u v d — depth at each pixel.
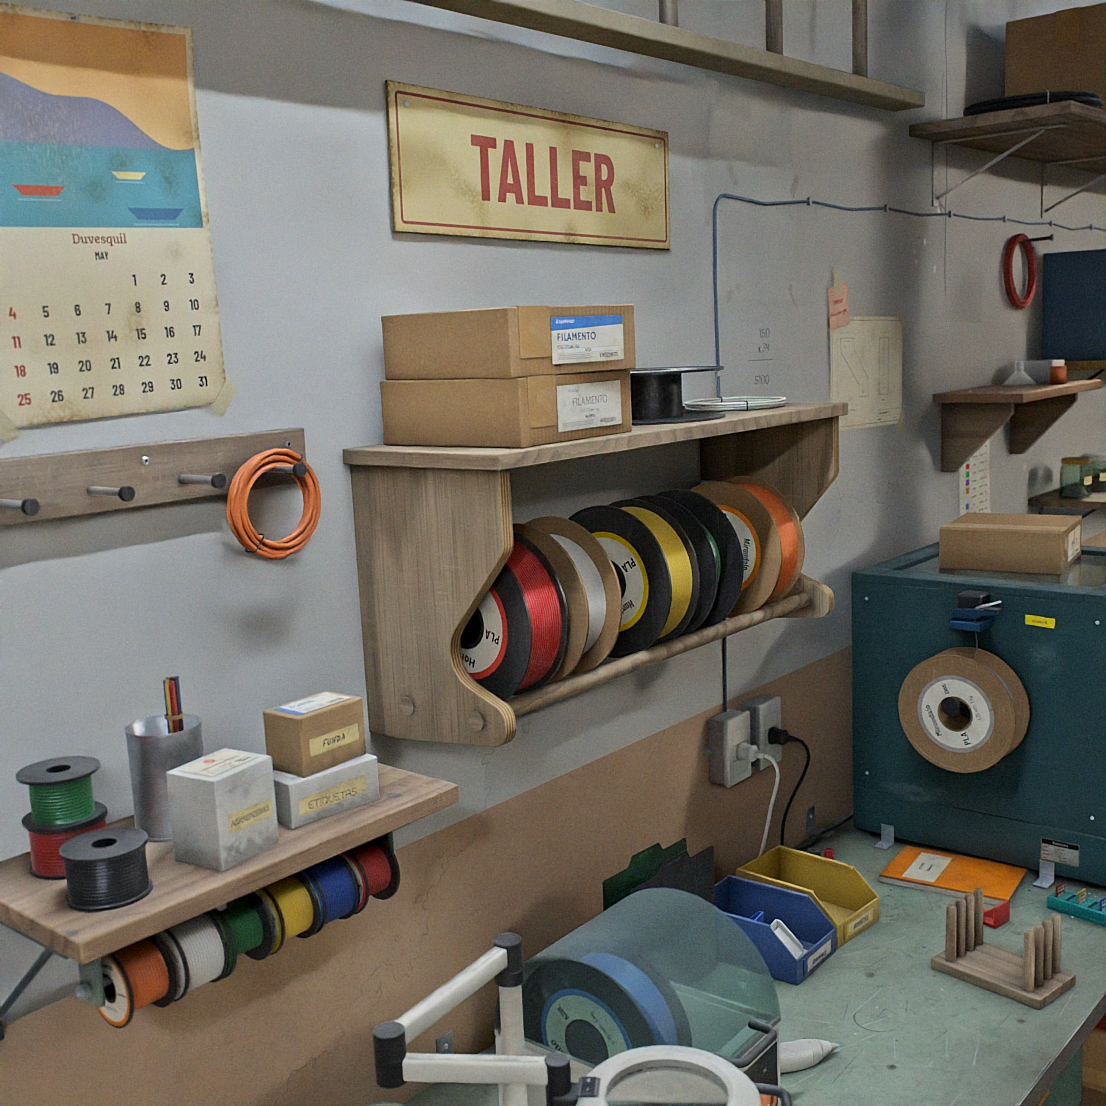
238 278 1.335
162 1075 1.336
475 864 1.685
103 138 1.205
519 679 1.402
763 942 1.850
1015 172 2.913
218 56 1.297
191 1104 1.367
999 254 2.877
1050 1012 1.727
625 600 1.628
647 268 1.876
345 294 1.446
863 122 2.346
